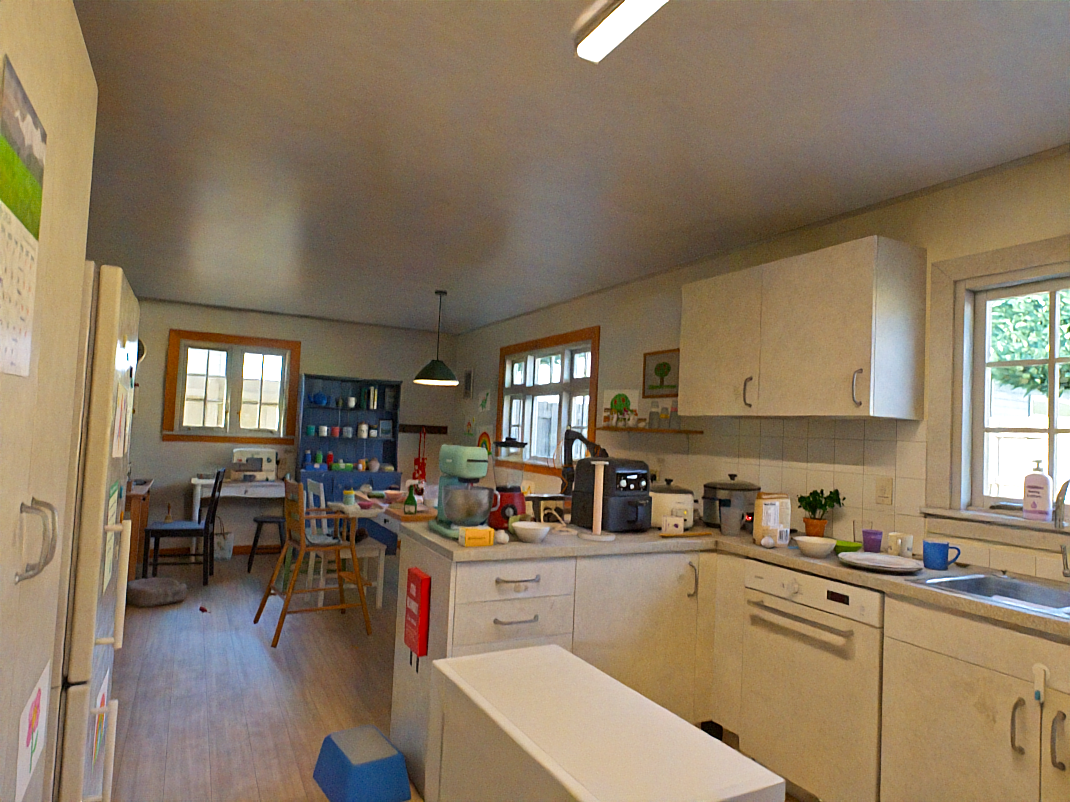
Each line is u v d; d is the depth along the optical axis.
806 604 2.386
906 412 2.627
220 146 2.634
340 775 2.310
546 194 2.994
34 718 1.453
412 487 4.356
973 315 2.590
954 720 1.925
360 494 5.434
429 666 2.399
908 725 2.044
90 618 1.725
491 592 2.336
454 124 2.348
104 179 3.070
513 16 1.720
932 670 1.990
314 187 3.045
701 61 1.885
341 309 6.279
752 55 1.844
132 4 1.746
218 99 2.245
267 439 6.581
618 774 1.108
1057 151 2.311
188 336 6.274
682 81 1.995
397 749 2.414
